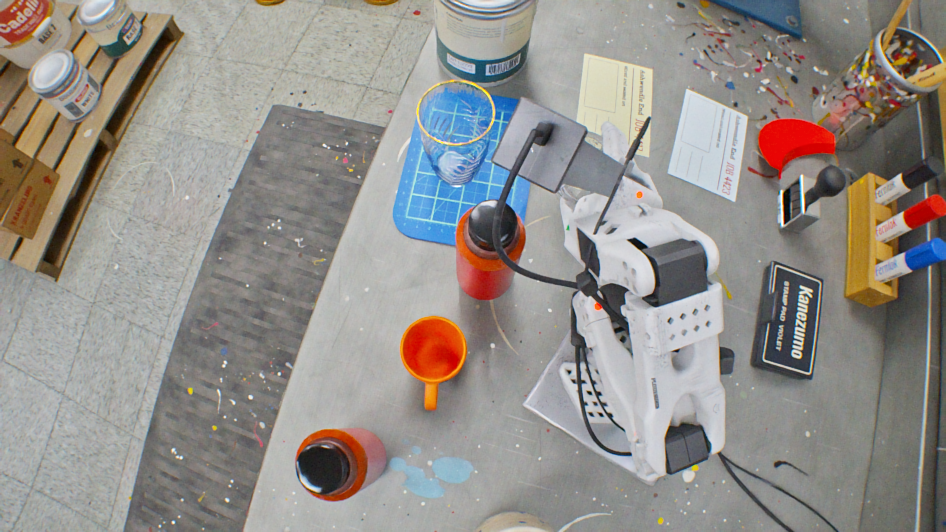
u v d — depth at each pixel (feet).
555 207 1.815
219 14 5.582
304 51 5.396
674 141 1.903
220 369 4.410
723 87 1.988
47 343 4.430
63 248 4.667
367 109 5.187
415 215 1.787
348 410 1.615
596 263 1.042
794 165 1.899
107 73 4.931
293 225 4.790
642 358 1.003
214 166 4.994
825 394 1.646
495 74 1.877
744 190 1.857
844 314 1.730
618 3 2.094
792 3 2.126
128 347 4.463
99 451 4.165
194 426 4.254
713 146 1.899
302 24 5.510
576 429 1.559
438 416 1.618
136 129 5.125
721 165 1.877
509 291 1.731
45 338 4.444
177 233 4.791
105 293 4.601
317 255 4.719
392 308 1.708
